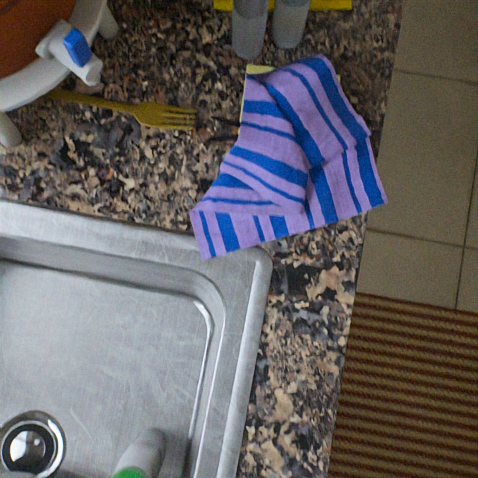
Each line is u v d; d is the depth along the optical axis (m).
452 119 1.712
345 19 0.785
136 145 0.757
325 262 0.741
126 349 0.890
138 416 0.878
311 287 0.737
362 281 1.645
